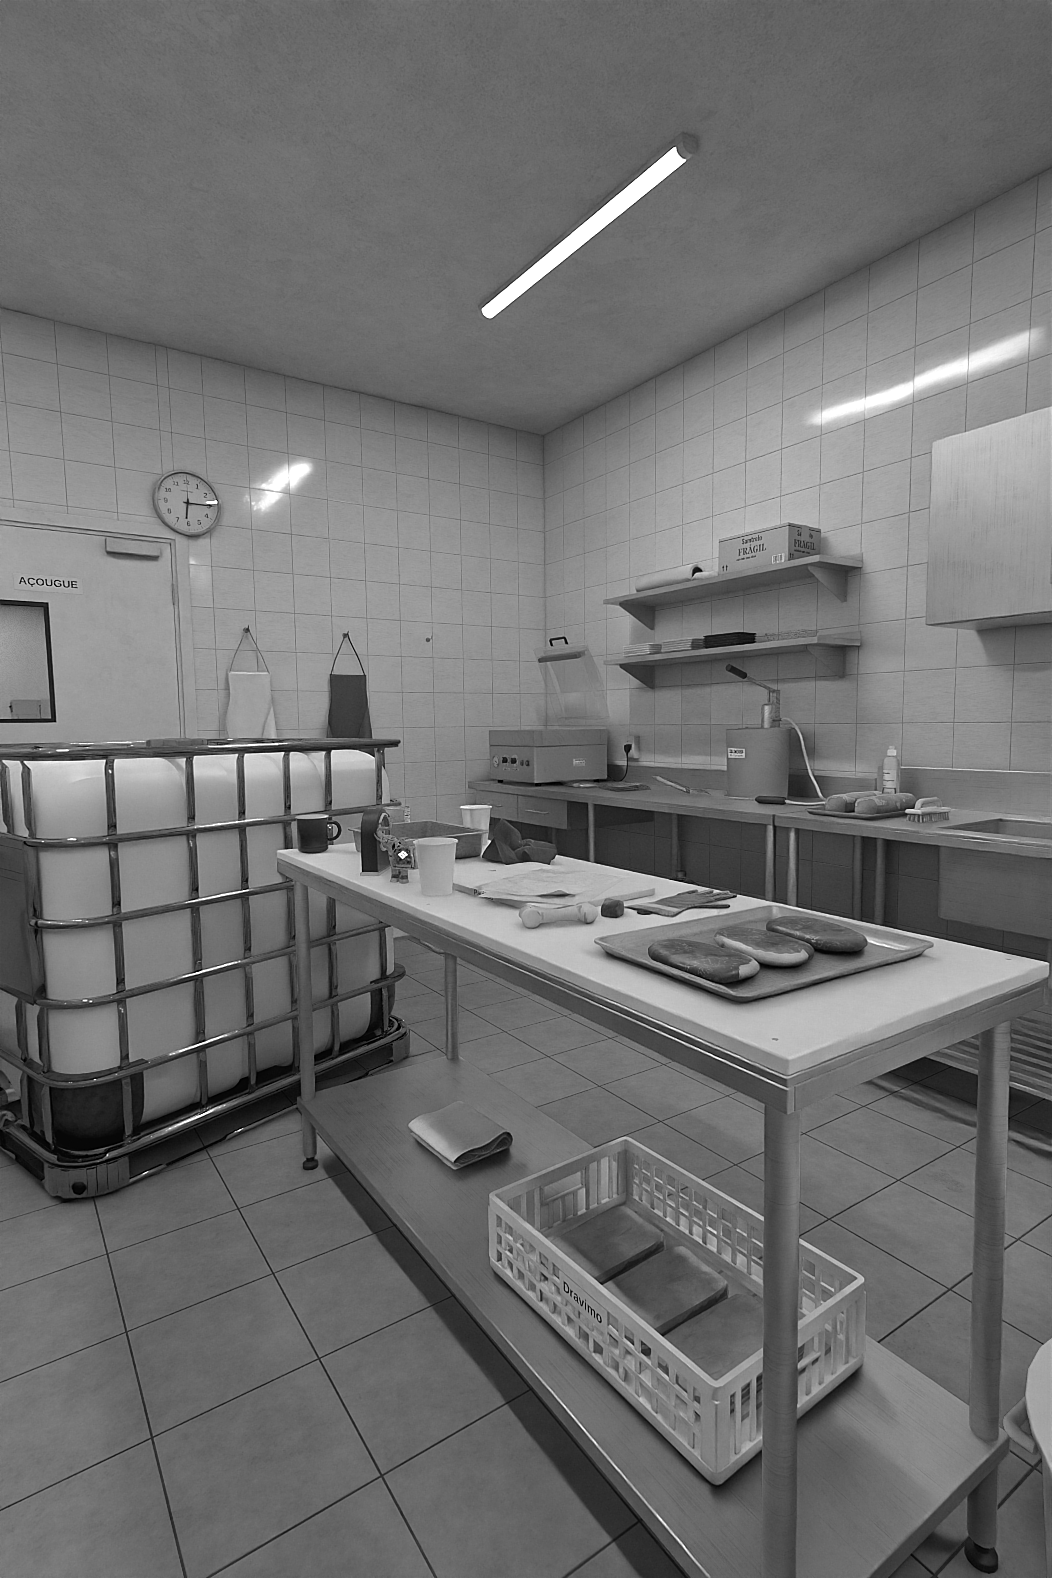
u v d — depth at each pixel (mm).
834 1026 906
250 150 2515
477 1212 1735
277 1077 2587
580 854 4933
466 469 4713
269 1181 2221
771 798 3262
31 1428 1463
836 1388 1276
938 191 2756
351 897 1784
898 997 997
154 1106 2286
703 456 3934
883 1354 1343
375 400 4378
